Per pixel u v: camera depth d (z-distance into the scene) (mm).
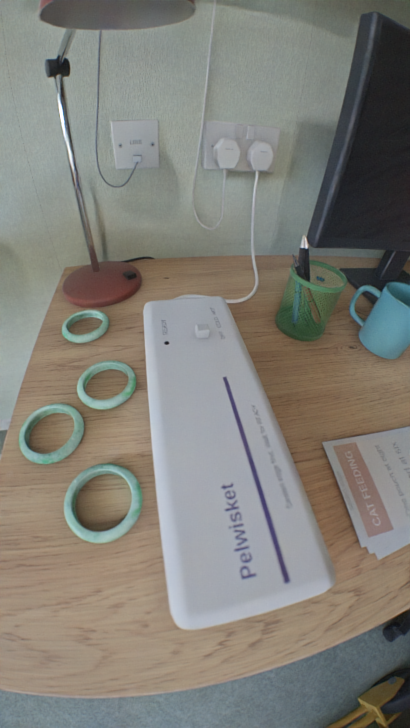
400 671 451
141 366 339
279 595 132
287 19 283
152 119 391
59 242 527
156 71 334
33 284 585
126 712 436
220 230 582
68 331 362
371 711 351
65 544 196
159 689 129
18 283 573
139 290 461
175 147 435
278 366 350
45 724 363
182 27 286
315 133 444
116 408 294
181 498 170
